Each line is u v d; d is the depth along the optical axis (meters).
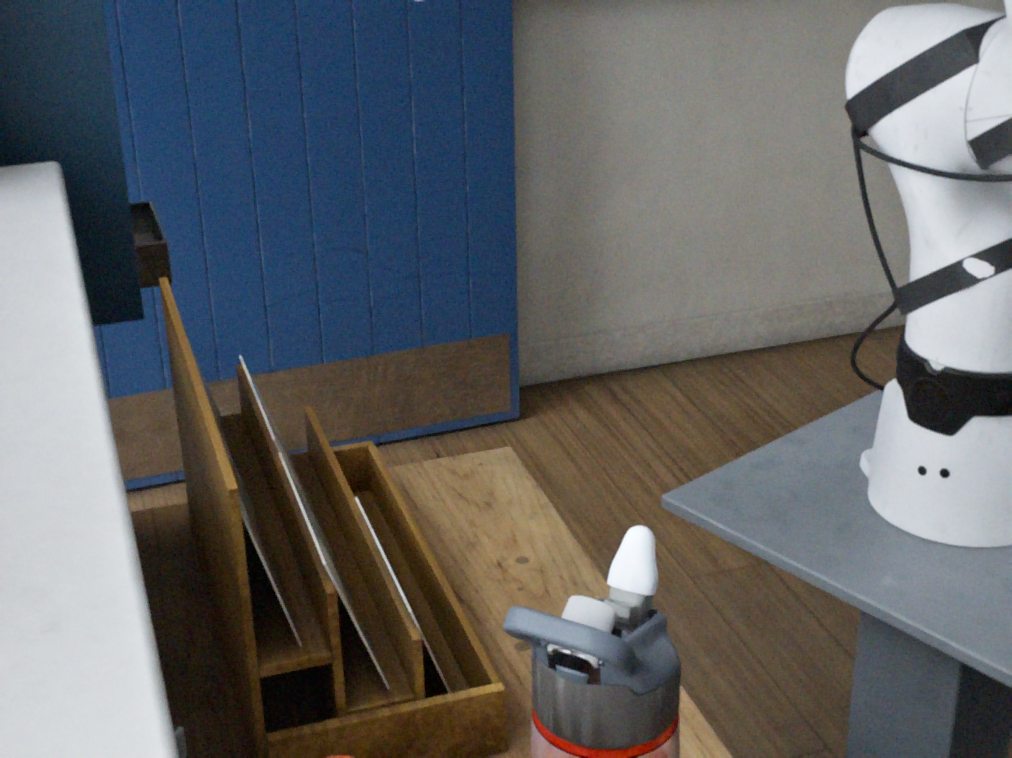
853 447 1.293
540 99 2.925
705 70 3.012
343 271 2.758
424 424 2.948
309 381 2.822
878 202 3.274
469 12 2.643
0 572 0.641
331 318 2.787
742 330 3.288
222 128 2.572
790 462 1.271
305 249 2.714
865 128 1.112
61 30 1.209
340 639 0.984
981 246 1.073
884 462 1.194
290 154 2.633
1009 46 1.001
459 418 2.971
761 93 3.074
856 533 1.166
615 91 2.969
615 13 2.902
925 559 1.130
